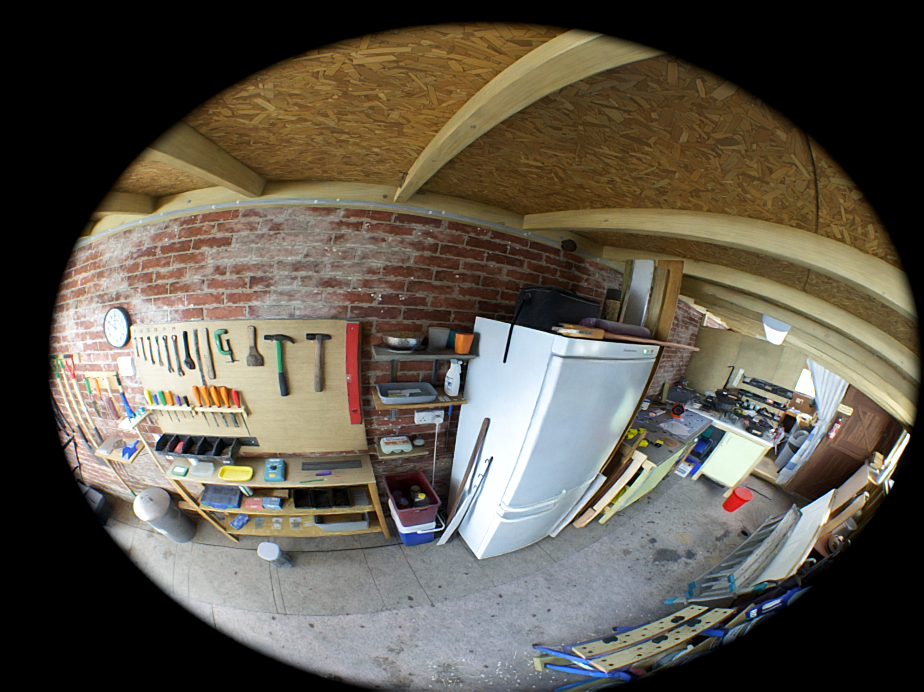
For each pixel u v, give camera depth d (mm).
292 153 317
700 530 1246
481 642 427
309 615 377
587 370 734
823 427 1164
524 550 1299
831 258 136
